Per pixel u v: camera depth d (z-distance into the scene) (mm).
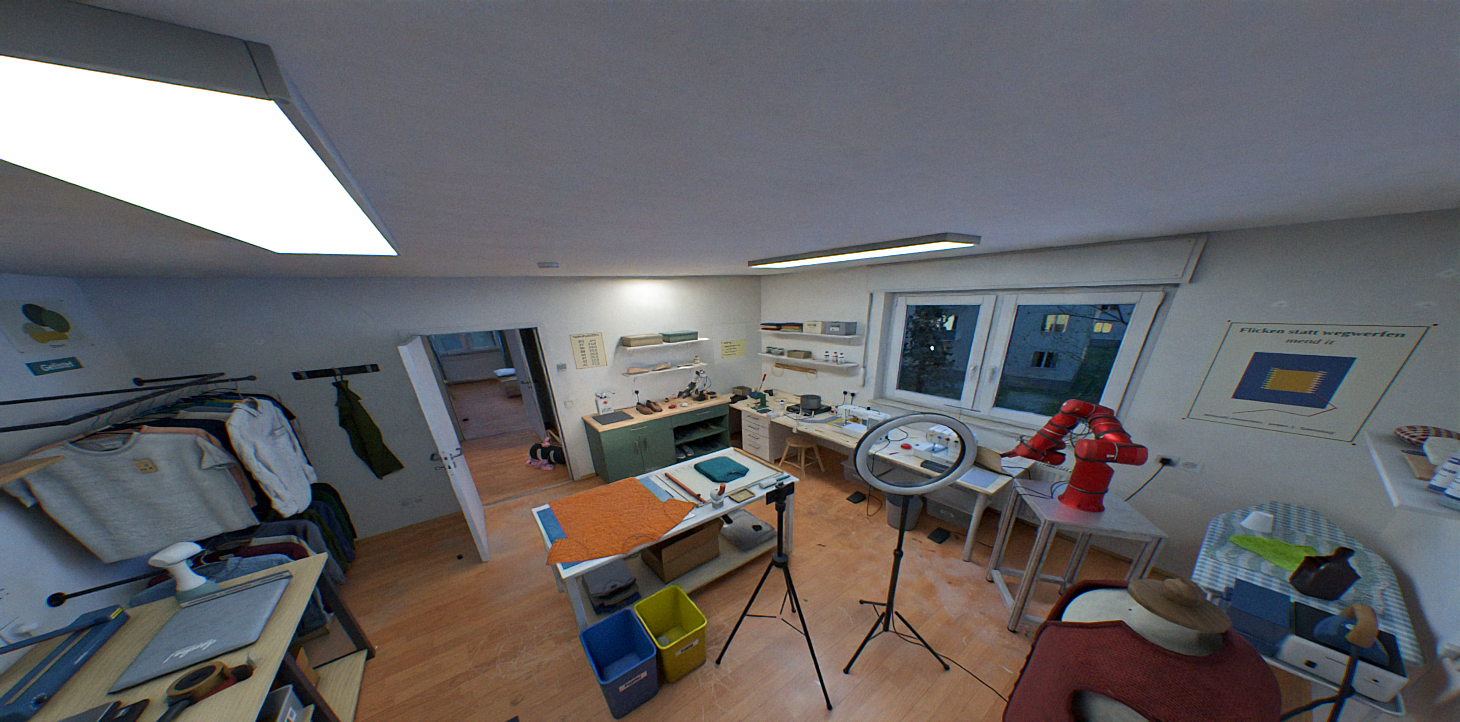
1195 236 1810
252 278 2202
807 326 3723
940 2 280
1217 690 567
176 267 1615
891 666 1776
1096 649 647
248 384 2314
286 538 1951
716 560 2363
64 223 815
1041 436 2027
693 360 4118
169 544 1563
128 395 1966
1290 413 1754
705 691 1697
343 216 708
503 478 3844
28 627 1258
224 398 2020
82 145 379
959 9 288
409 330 2663
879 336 3324
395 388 2725
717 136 500
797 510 3076
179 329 2107
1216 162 702
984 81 391
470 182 648
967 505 2746
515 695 1712
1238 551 1450
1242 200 1070
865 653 1845
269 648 1240
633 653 1889
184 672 1168
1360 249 1521
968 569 2364
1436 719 983
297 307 2337
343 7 263
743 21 291
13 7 239
